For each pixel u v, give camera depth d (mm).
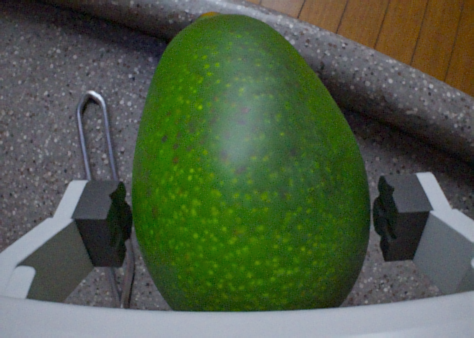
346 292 103
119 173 197
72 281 96
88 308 62
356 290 188
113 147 196
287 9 1123
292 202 87
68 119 200
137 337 57
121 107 198
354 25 1110
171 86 102
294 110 94
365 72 162
